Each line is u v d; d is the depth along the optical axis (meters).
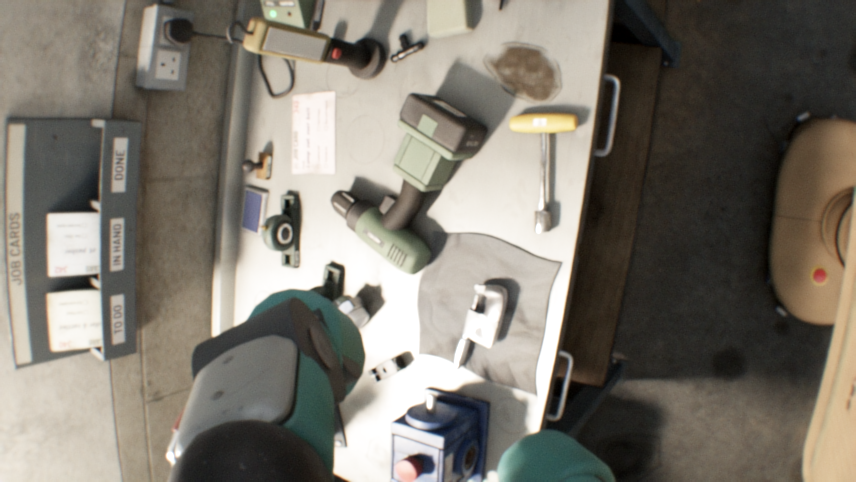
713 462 1.560
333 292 1.054
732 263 1.508
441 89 0.921
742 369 1.507
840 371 0.377
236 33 1.095
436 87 0.925
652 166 1.606
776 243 1.219
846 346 0.373
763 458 1.477
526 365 0.884
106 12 0.850
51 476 0.887
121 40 0.893
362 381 1.058
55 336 0.874
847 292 0.410
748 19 1.412
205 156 1.112
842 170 1.117
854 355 0.341
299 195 1.097
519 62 0.848
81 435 0.947
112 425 1.011
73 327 0.896
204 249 1.156
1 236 0.767
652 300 1.638
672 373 1.619
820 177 1.148
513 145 0.866
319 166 1.063
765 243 1.454
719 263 1.527
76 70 0.831
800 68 1.352
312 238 1.089
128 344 0.968
